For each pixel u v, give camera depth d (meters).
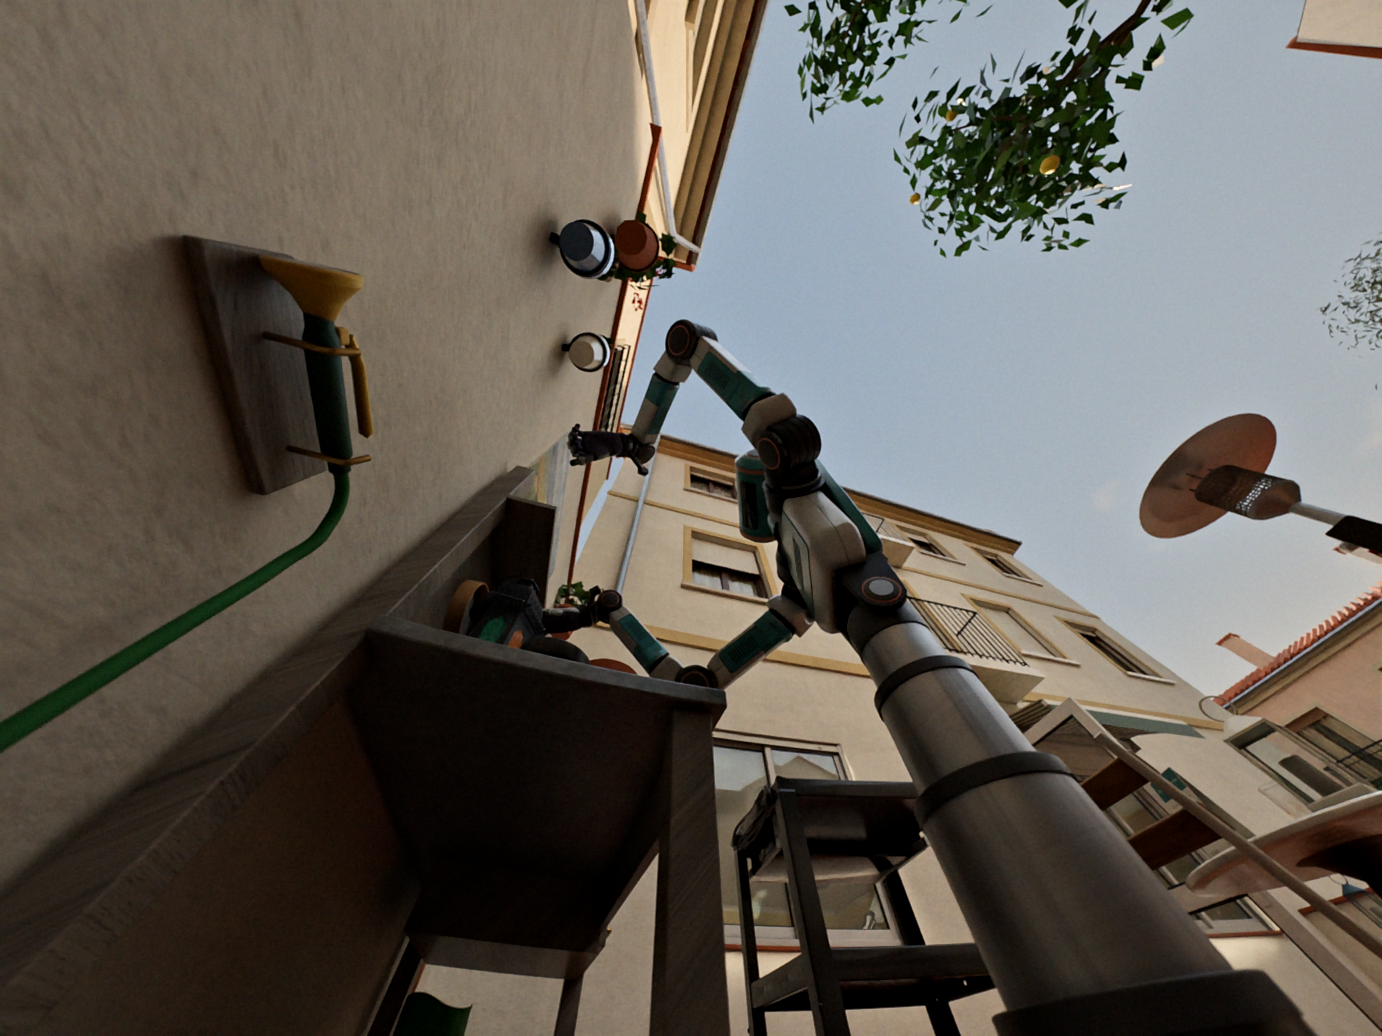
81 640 0.228
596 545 4.449
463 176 0.503
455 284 0.568
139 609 0.259
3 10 0.142
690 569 4.546
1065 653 5.334
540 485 1.392
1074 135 1.604
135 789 0.259
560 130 0.737
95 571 0.229
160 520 0.262
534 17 0.531
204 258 0.237
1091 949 0.173
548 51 0.599
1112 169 1.678
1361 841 0.607
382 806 0.710
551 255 0.904
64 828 0.233
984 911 0.217
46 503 0.199
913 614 0.448
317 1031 0.608
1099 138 1.380
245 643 0.357
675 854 0.348
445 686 0.496
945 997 0.942
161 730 0.289
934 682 0.346
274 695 0.356
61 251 0.181
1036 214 1.718
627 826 0.713
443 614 0.746
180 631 0.241
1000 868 0.220
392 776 0.633
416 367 0.535
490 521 0.806
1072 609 7.142
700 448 8.415
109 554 0.235
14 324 0.172
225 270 0.252
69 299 0.189
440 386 0.611
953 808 0.262
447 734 0.556
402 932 0.936
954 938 1.837
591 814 0.687
